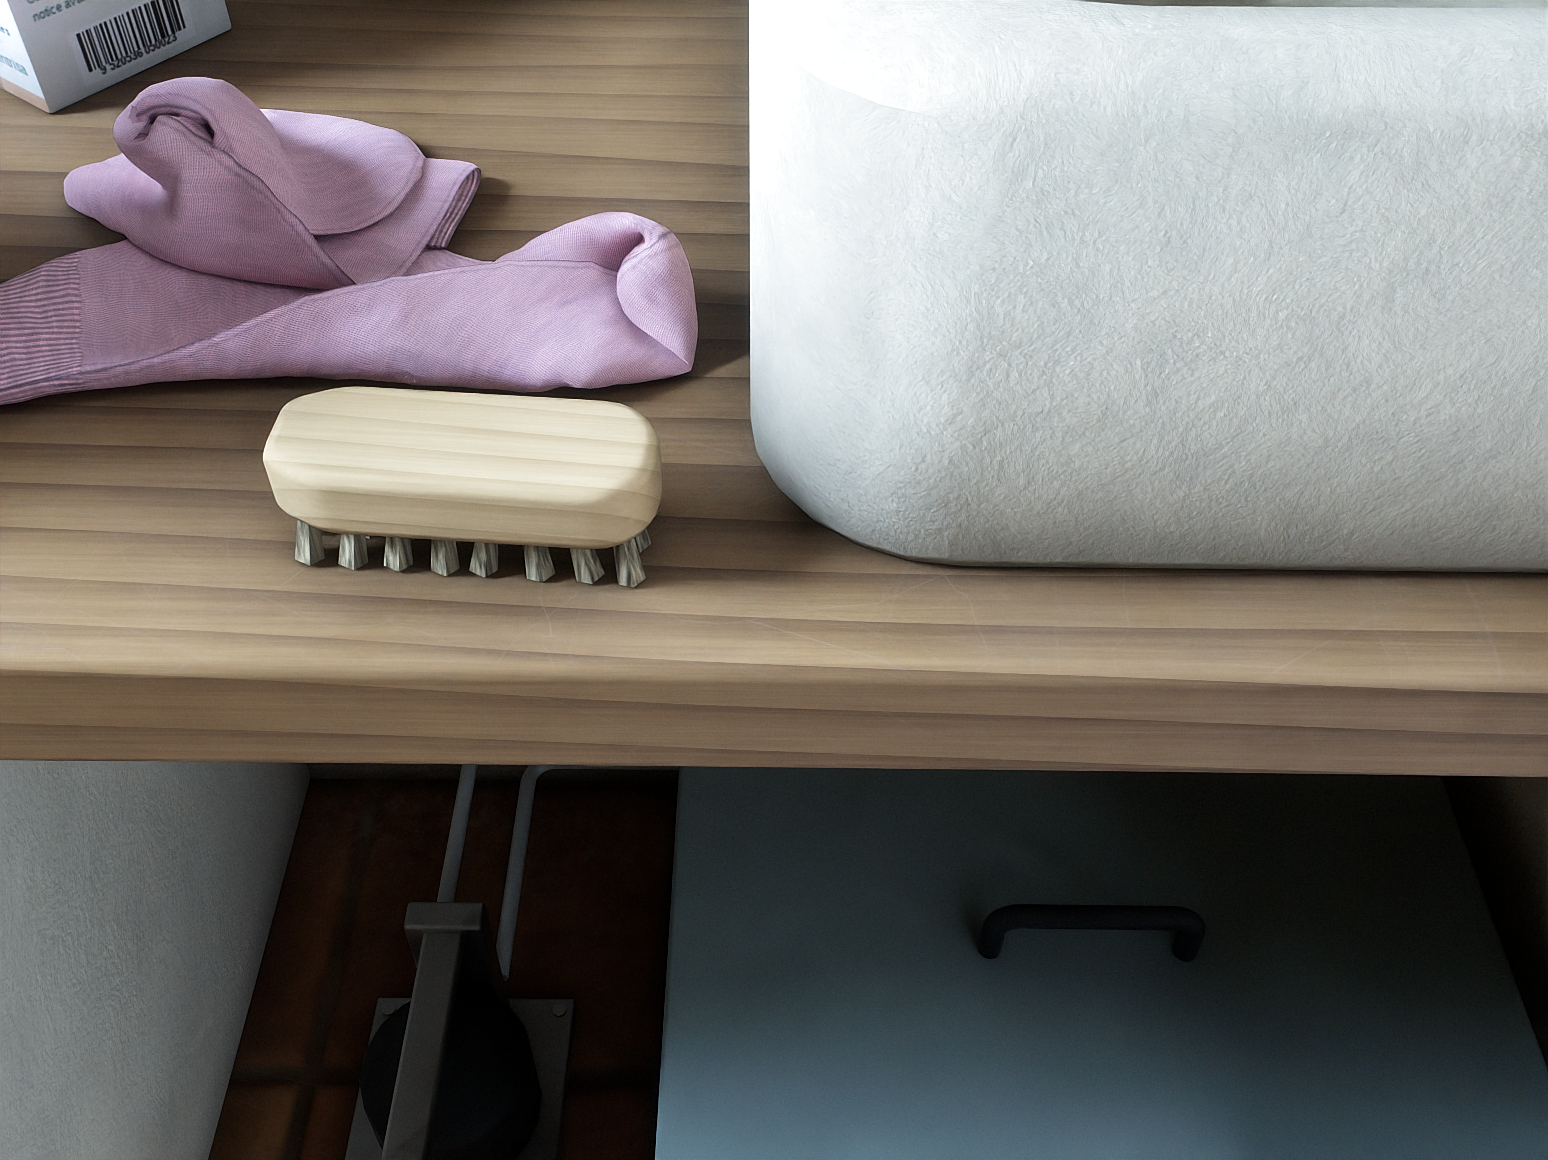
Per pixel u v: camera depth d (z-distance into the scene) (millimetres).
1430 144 278
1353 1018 754
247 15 547
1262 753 363
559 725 357
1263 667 345
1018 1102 722
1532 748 361
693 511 377
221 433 394
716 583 360
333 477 337
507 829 1189
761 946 777
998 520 348
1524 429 328
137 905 884
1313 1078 733
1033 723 355
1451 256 295
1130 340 310
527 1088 975
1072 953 776
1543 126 275
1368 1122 718
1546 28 279
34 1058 764
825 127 291
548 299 408
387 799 1208
